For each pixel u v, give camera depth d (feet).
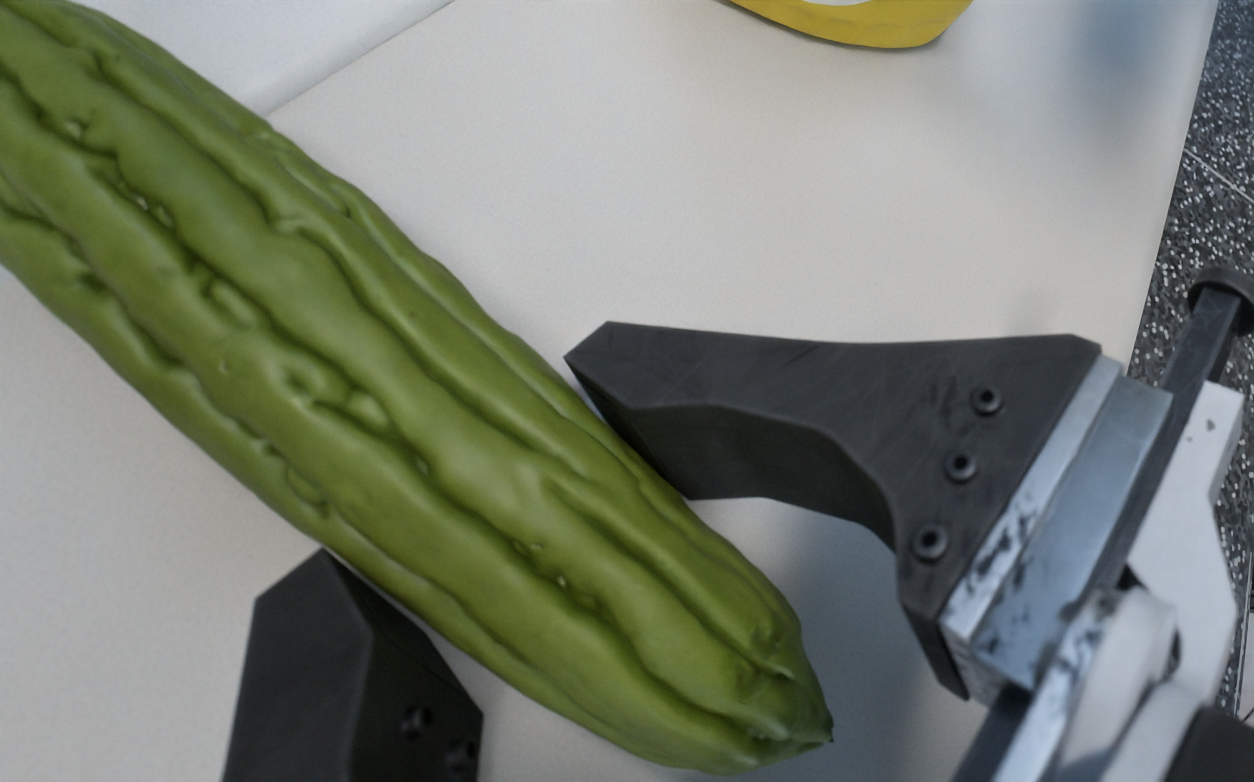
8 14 0.271
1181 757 0.175
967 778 0.214
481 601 0.277
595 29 0.528
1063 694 0.184
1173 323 0.772
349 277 0.297
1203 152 0.944
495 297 0.416
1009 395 0.316
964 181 0.668
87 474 0.277
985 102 0.728
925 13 0.627
